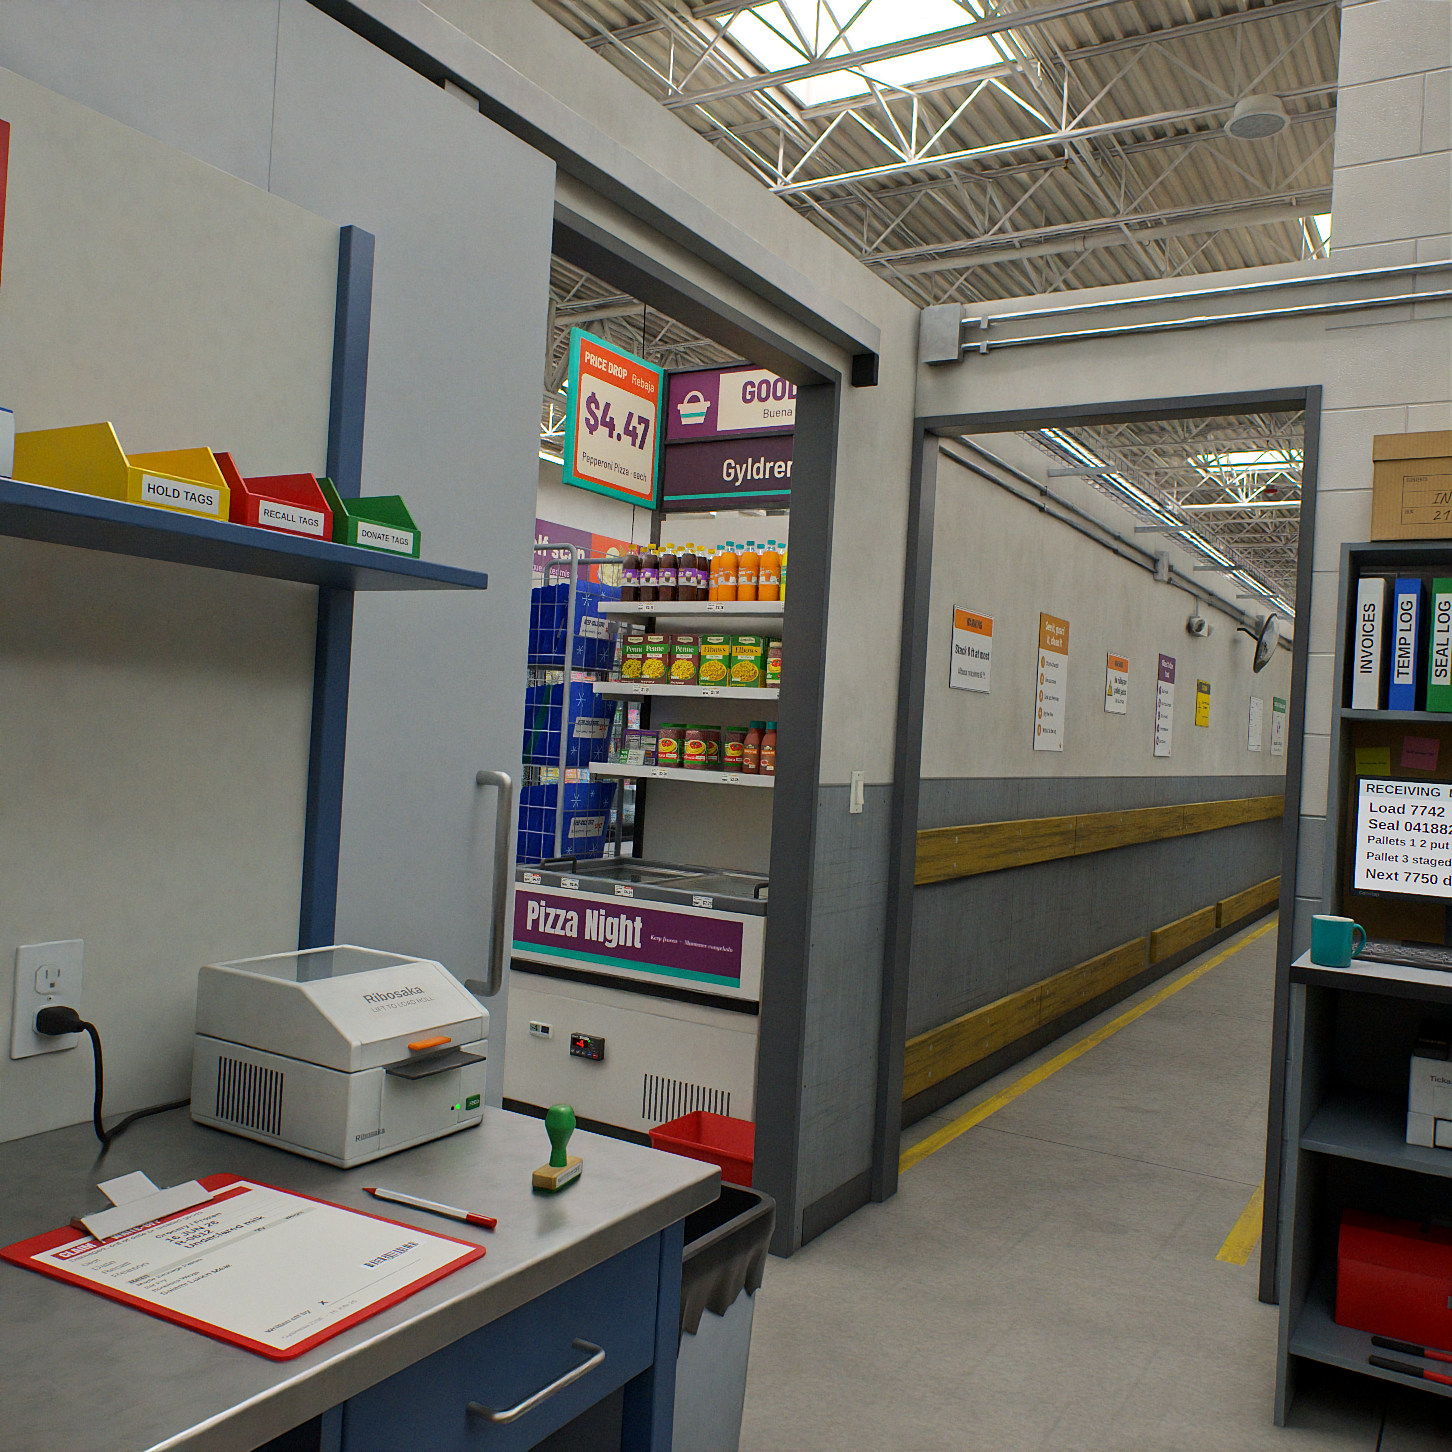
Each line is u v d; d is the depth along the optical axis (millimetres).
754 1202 1648
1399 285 3152
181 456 1254
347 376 1595
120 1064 1395
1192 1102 5043
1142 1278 3327
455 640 2098
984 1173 4072
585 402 4670
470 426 2106
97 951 1366
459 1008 1410
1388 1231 2761
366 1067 1279
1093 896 6446
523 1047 4346
